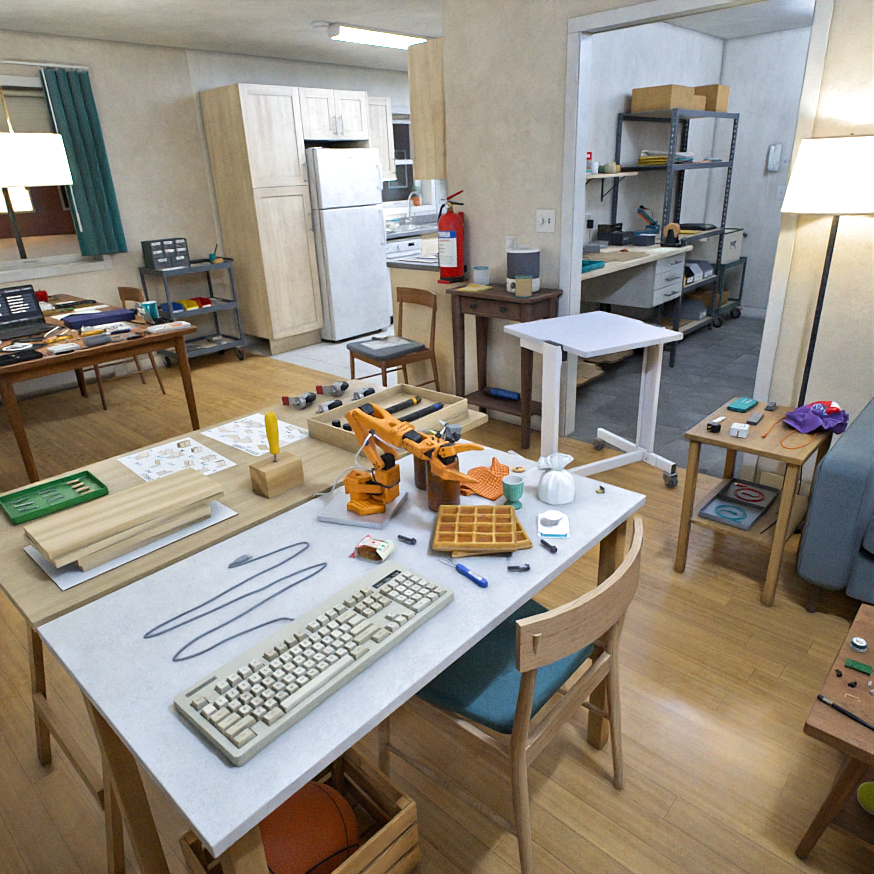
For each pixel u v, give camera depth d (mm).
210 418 4291
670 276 4478
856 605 2250
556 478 1436
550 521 1349
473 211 3696
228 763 844
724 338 5657
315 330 6031
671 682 1953
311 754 852
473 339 3998
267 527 1410
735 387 4436
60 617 1145
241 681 957
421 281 4218
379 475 1383
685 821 1541
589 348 2666
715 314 5953
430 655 1017
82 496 1551
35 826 1599
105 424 4267
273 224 5386
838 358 2668
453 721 1326
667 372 4814
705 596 2330
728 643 2100
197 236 5533
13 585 1244
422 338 4377
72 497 1577
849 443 2073
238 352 5596
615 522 1379
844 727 1267
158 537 1373
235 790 806
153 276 5338
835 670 1403
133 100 4918
